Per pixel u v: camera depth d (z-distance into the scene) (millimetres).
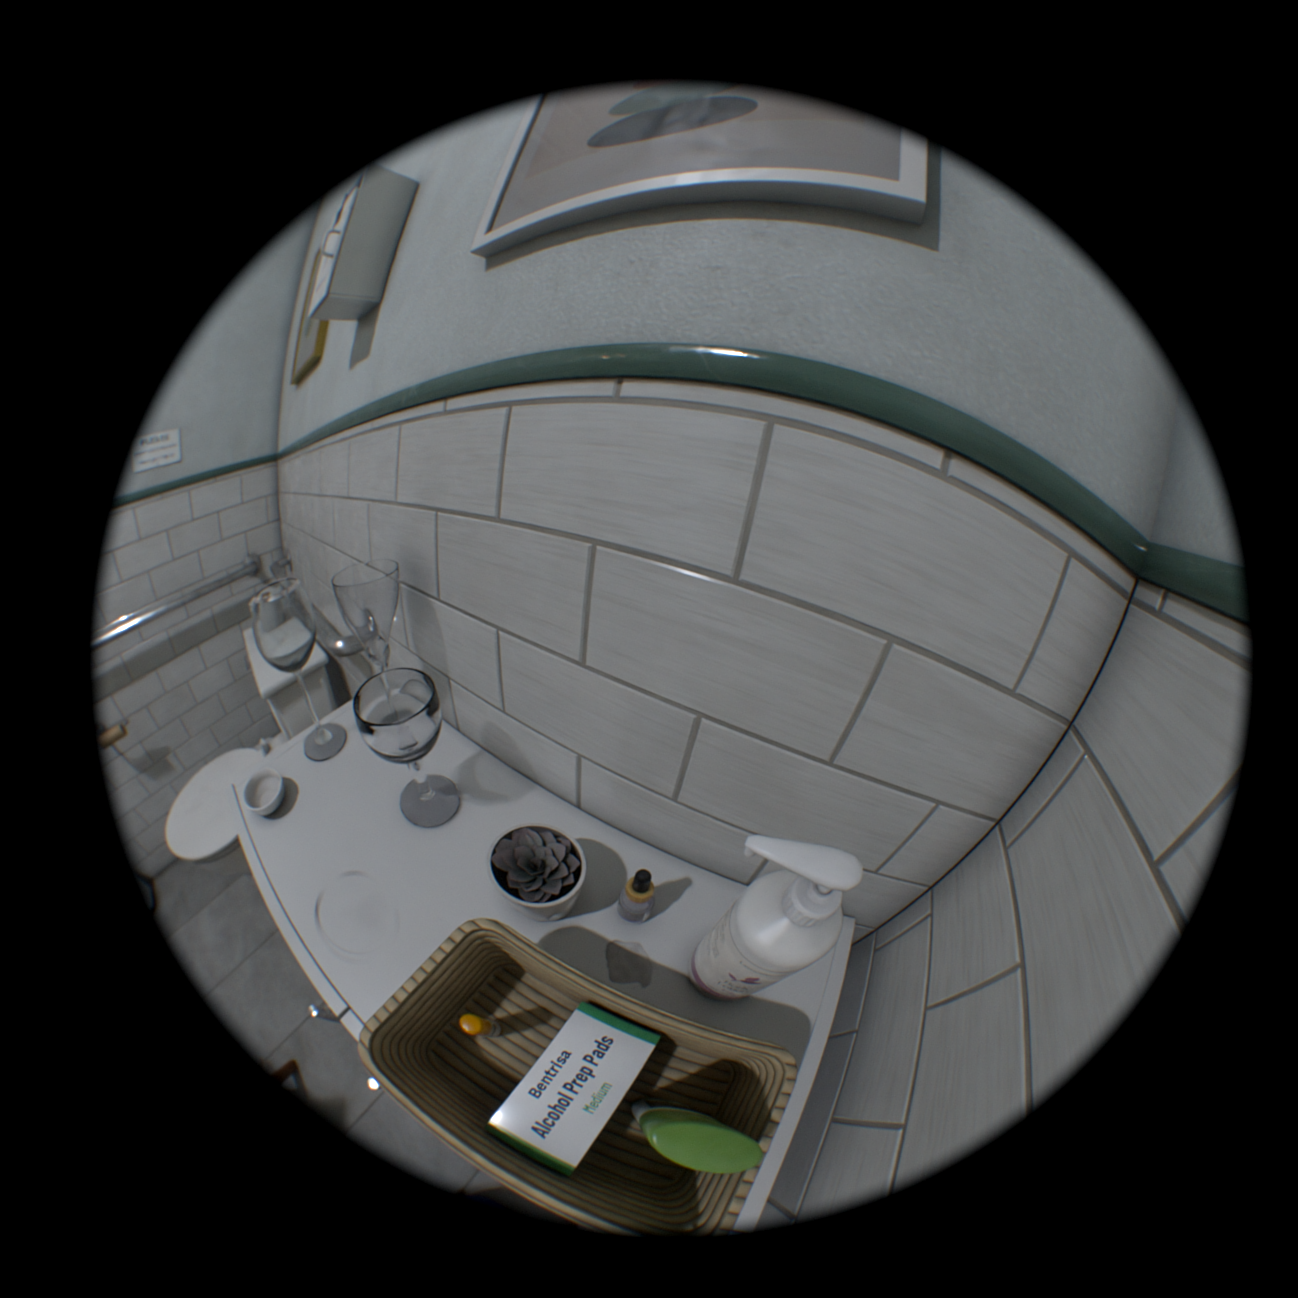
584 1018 154
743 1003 217
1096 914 60
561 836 293
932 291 92
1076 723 141
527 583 289
